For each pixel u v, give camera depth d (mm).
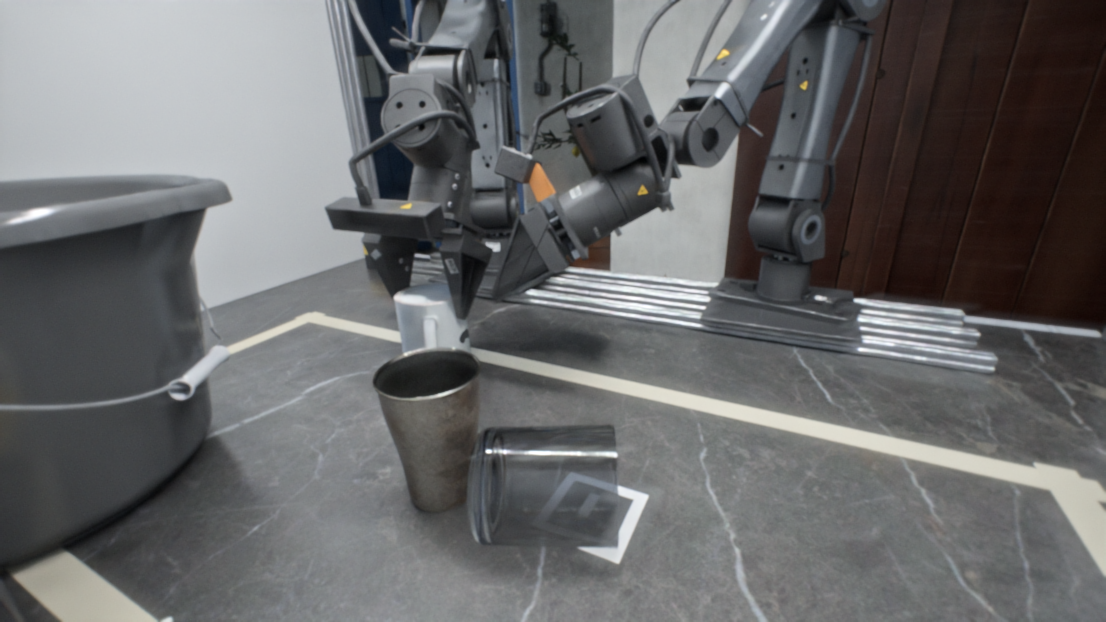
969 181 1049
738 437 448
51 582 326
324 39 943
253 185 861
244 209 852
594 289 804
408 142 458
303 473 421
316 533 359
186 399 407
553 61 3391
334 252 1032
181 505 390
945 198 1075
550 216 487
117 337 334
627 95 435
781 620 286
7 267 272
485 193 793
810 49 557
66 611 306
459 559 333
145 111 707
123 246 327
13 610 217
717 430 459
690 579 313
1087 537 332
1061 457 408
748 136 1225
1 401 289
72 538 351
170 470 399
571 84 3389
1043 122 970
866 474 397
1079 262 1026
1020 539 333
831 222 1176
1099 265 1015
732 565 321
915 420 463
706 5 1245
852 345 593
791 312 644
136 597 314
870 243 1160
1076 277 1037
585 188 495
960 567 314
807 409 486
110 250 319
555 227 502
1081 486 376
